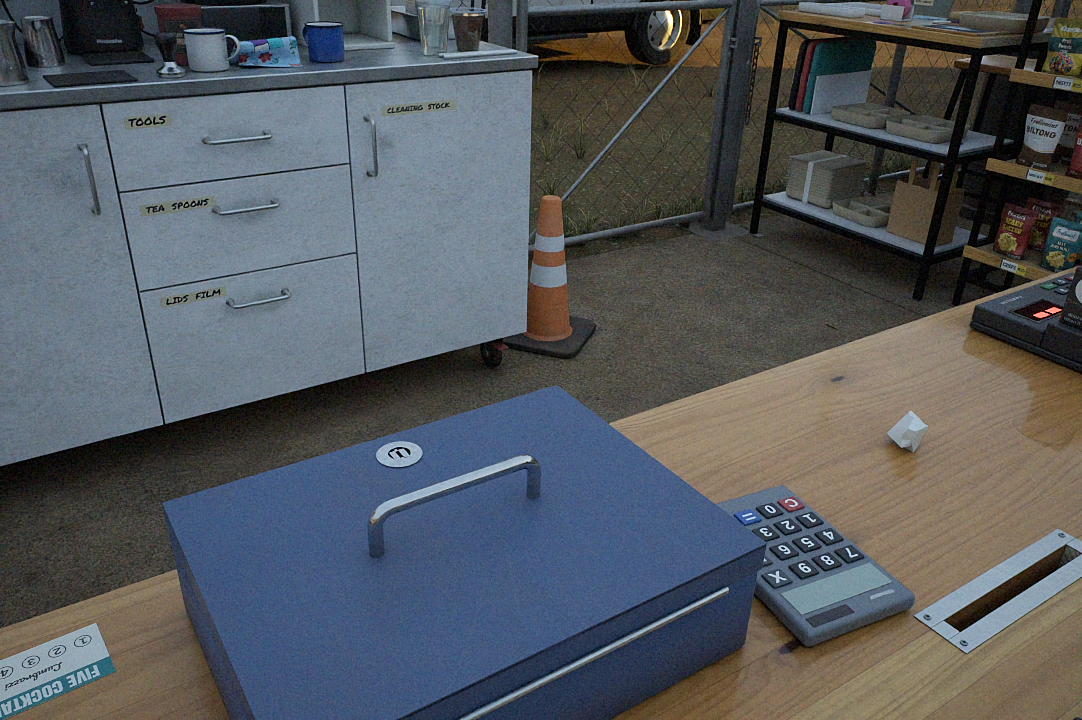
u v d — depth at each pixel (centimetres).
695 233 373.9
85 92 166.4
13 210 168.3
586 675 52.5
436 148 212.5
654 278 327.2
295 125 191.5
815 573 66.9
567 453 66.9
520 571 54.9
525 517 59.7
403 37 240.0
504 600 52.5
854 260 349.9
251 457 215.2
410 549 56.4
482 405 240.5
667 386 252.9
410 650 48.8
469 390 247.8
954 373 100.9
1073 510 78.0
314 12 208.8
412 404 240.0
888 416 91.8
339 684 46.6
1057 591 68.3
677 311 300.7
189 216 186.8
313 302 210.9
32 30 180.2
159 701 56.8
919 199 314.1
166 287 190.7
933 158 296.1
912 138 308.3
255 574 54.0
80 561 180.1
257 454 216.4
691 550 57.1
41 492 200.4
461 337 239.8
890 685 59.6
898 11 309.5
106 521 191.8
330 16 229.2
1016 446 87.2
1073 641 63.8
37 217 171.0
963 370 101.6
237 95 182.3
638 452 67.3
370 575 54.2
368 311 220.3
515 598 52.7
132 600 64.9
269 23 227.0
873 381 98.6
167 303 191.6
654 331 285.9
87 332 184.8
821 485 80.3
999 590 69.2
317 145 196.0
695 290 317.8
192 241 189.3
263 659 48.0
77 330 183.6
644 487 63.2
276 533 57.5
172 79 175.5
